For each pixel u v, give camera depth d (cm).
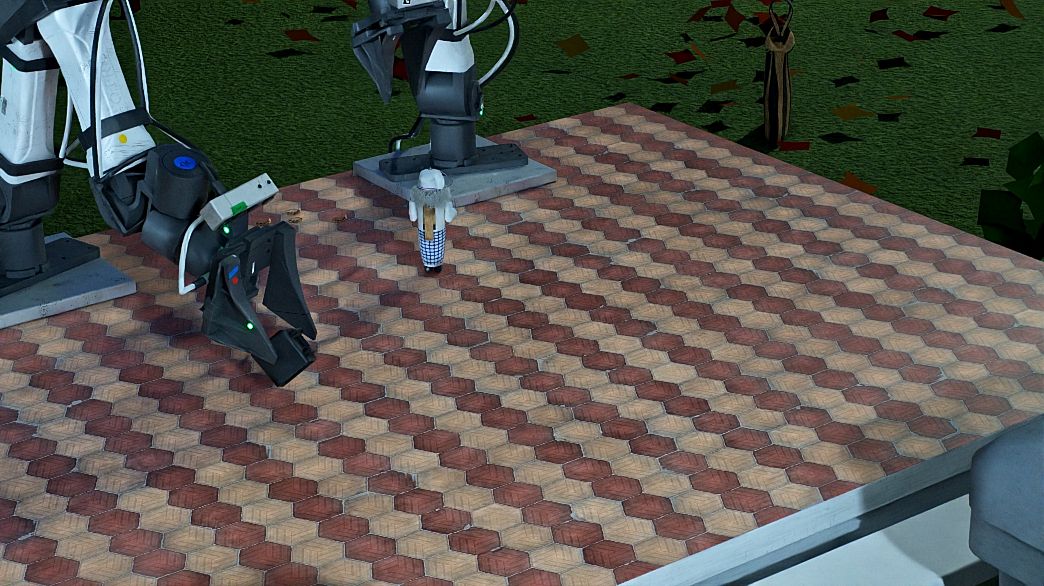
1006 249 257.4
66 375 227.2
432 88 274.7
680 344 232.5
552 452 208.8
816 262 254.3
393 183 278.0
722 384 222.8
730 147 294.4
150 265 256.4
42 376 227.1
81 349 233.5
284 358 216.6
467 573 187.2
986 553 171.3
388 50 242.0
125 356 231.6
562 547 191.3
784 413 216.2
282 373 216.6
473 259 256.8
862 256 255.9
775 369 226.1
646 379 224.2
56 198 244.3
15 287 244.7
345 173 286.6
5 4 224.8
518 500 199.7
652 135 299.8
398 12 240.0
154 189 217.3
